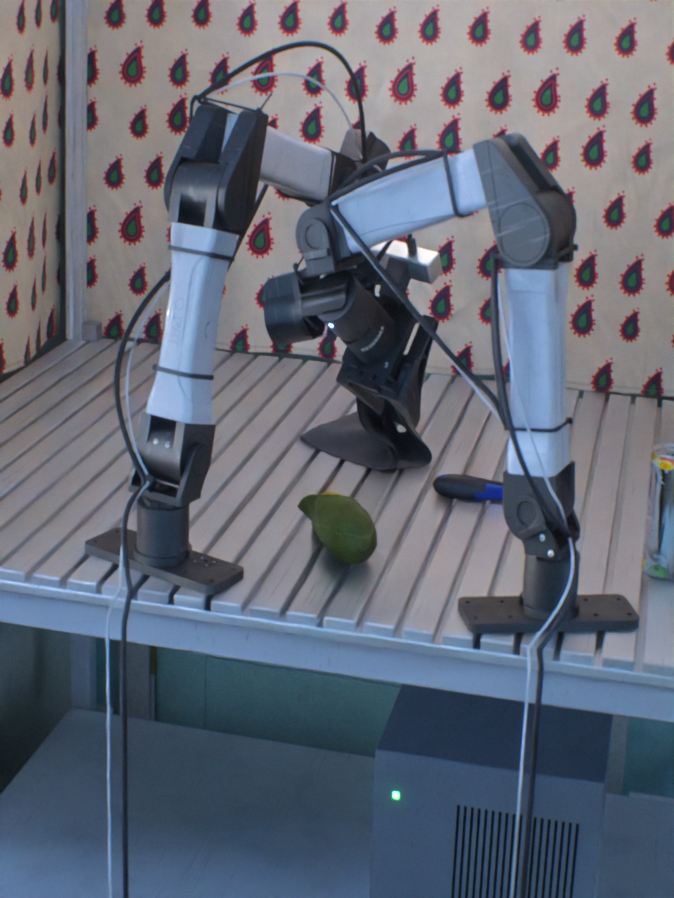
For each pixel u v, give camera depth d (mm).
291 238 2688
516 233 1614
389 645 1706
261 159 1794
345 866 2469
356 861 2484
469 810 2165
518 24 2515
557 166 2547
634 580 1849
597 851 2136
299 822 2585
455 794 2165
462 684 1708
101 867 2432
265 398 2480
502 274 2624
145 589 1763
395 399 1819
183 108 2674
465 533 1969
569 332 2596
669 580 1851
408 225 1694
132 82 2683
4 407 2377
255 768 2744
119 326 2795
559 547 1686
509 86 2542
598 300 2569
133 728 2858
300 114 2632
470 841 2176
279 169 1867
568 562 1692
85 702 2914
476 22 2513
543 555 1679
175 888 2389
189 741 2823
